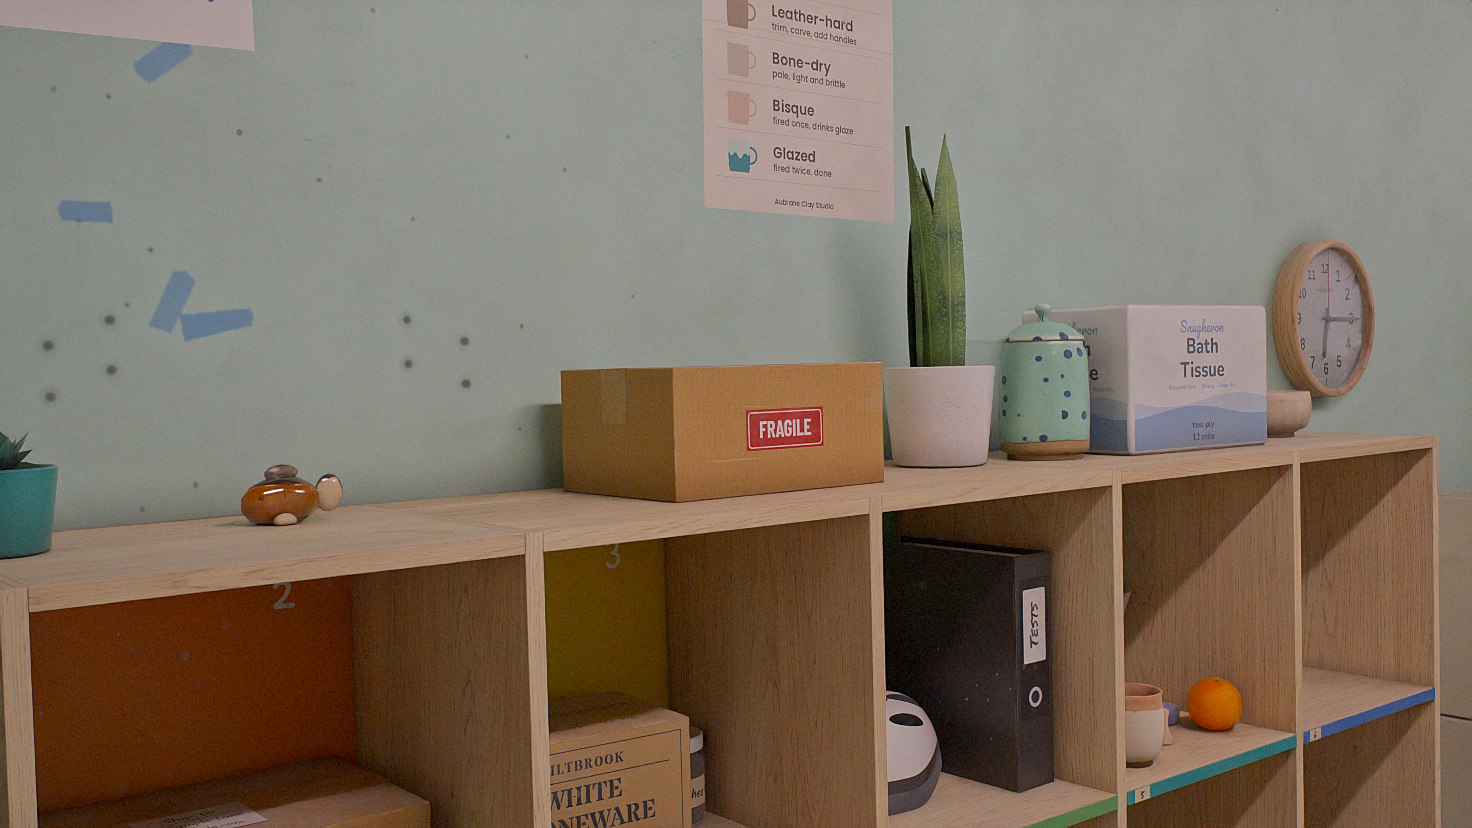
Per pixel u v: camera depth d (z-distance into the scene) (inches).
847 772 60.01
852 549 59.19
